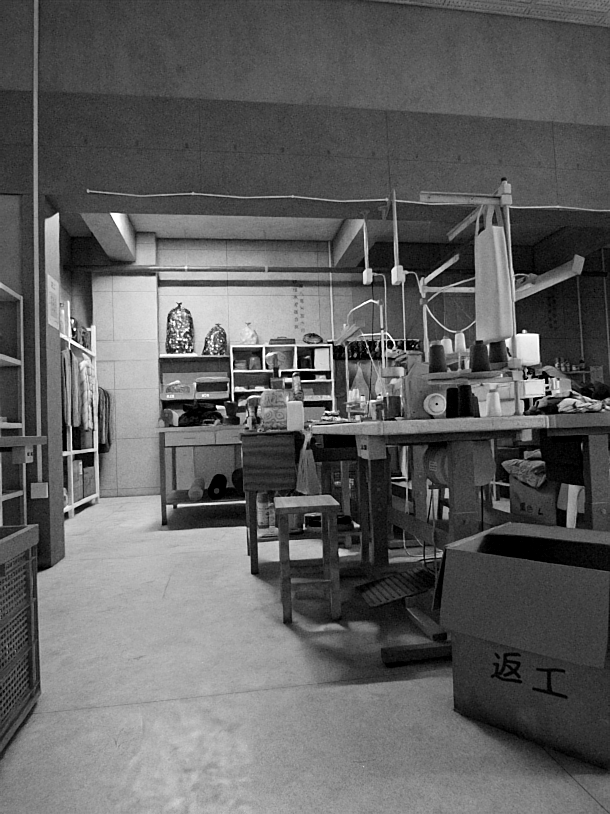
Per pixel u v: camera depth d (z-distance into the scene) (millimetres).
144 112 3098
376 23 3364
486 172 3431
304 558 2929
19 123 2983
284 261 6823
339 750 1160
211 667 1603
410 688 1426
